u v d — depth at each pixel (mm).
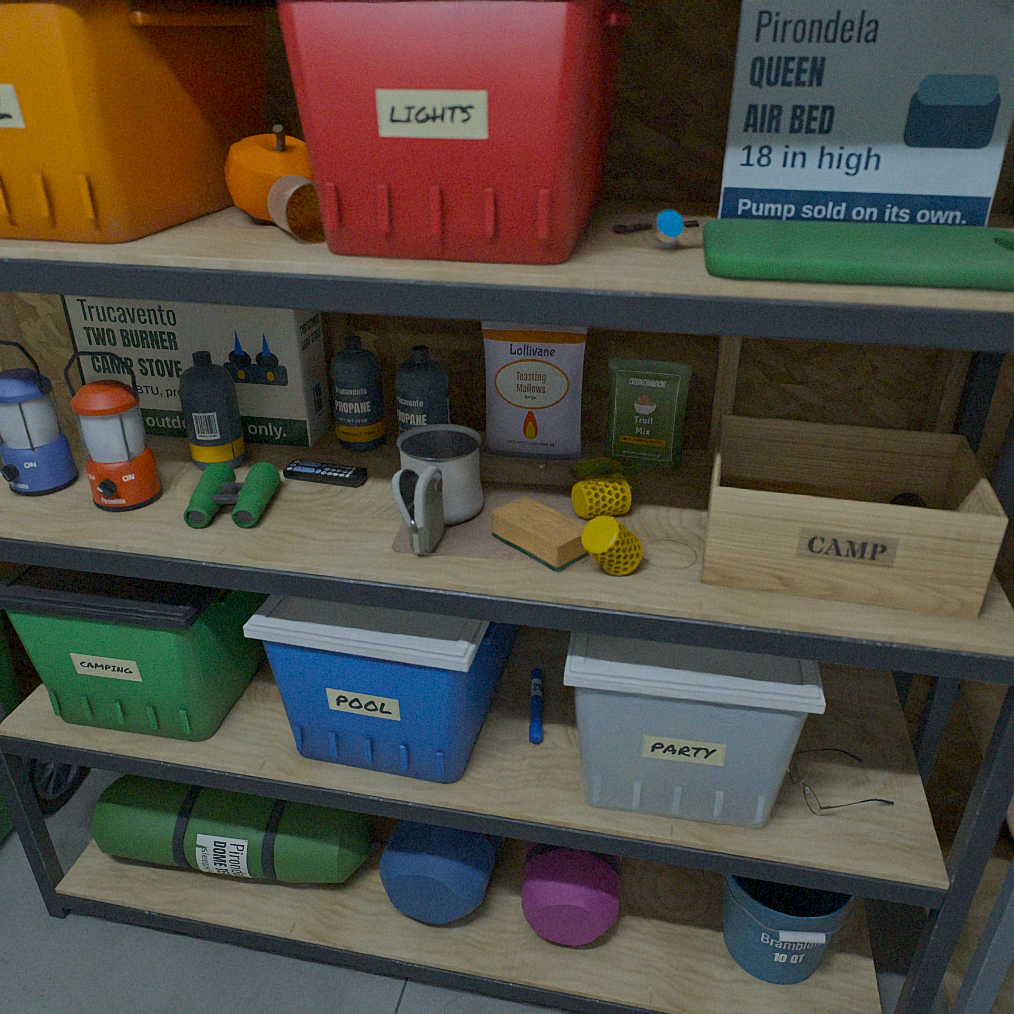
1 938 1903
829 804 1515
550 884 1716
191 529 1430
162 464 1644
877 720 1700
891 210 1213
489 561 1345
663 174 1597
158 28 1178
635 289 1034
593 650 1385
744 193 1247
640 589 1278
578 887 1703
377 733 1518
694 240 1222
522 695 1762
